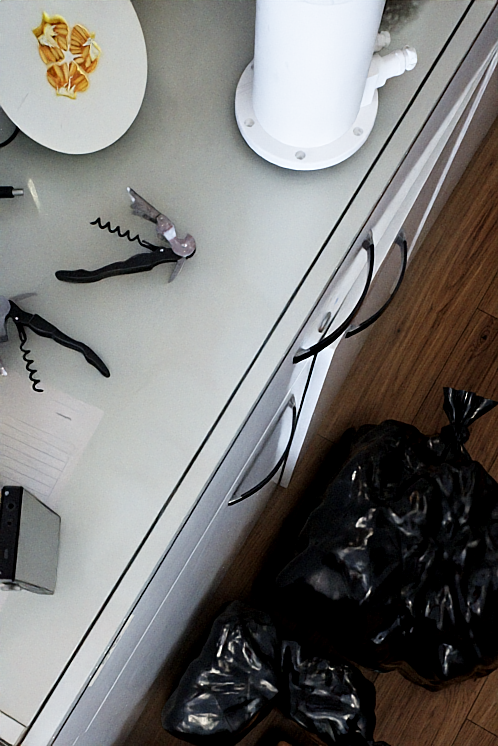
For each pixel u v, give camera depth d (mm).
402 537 1253
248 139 664
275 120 639
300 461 1540
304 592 1295
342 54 561
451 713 1524
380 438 1342
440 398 1649
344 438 1545
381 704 1532
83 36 622
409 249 1431
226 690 1217
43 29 606
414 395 1652
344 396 1657
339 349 931
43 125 626
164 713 1248
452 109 849
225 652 1226
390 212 826
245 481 926
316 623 1480
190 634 1571
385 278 1128
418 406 1647
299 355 721
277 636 1252
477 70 873
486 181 1742
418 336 1677
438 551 1256
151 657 1019
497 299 1687
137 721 1541
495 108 1525
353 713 1224
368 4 526
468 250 1712
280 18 540
